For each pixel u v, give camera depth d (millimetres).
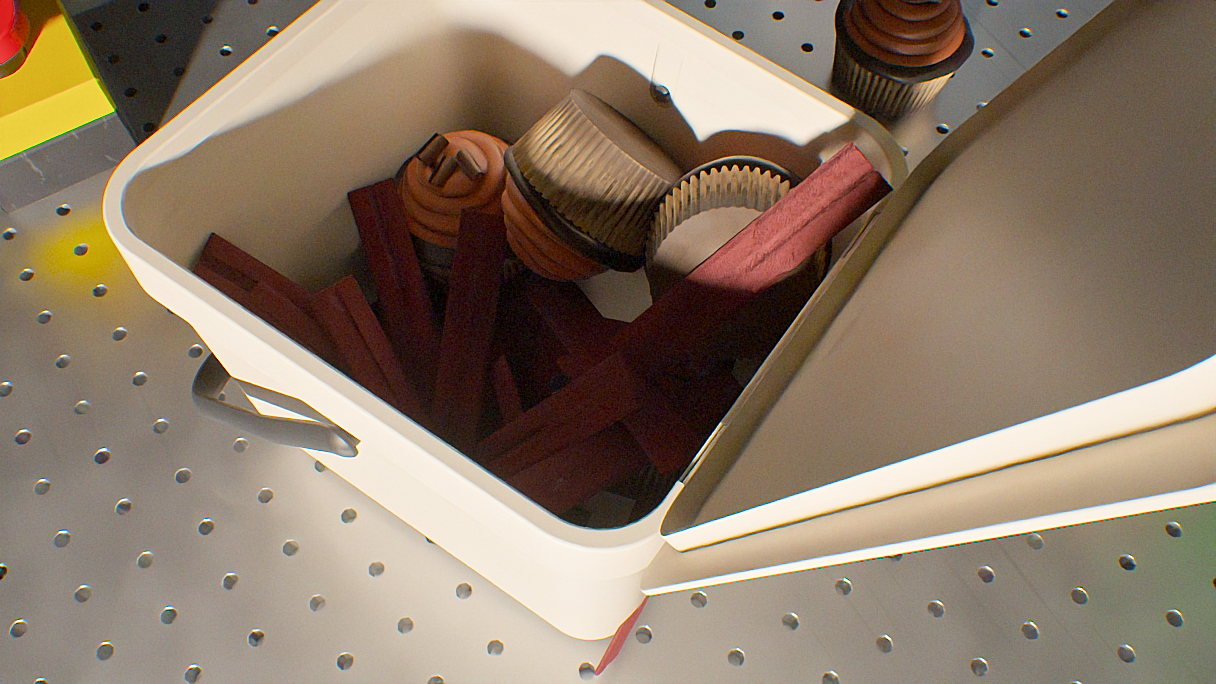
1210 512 415
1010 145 259
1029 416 120
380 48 374
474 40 411
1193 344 116
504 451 410
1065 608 398
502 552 322
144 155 307
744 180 334
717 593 401
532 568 313
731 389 357
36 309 457
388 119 400
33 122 446
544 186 351
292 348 277
